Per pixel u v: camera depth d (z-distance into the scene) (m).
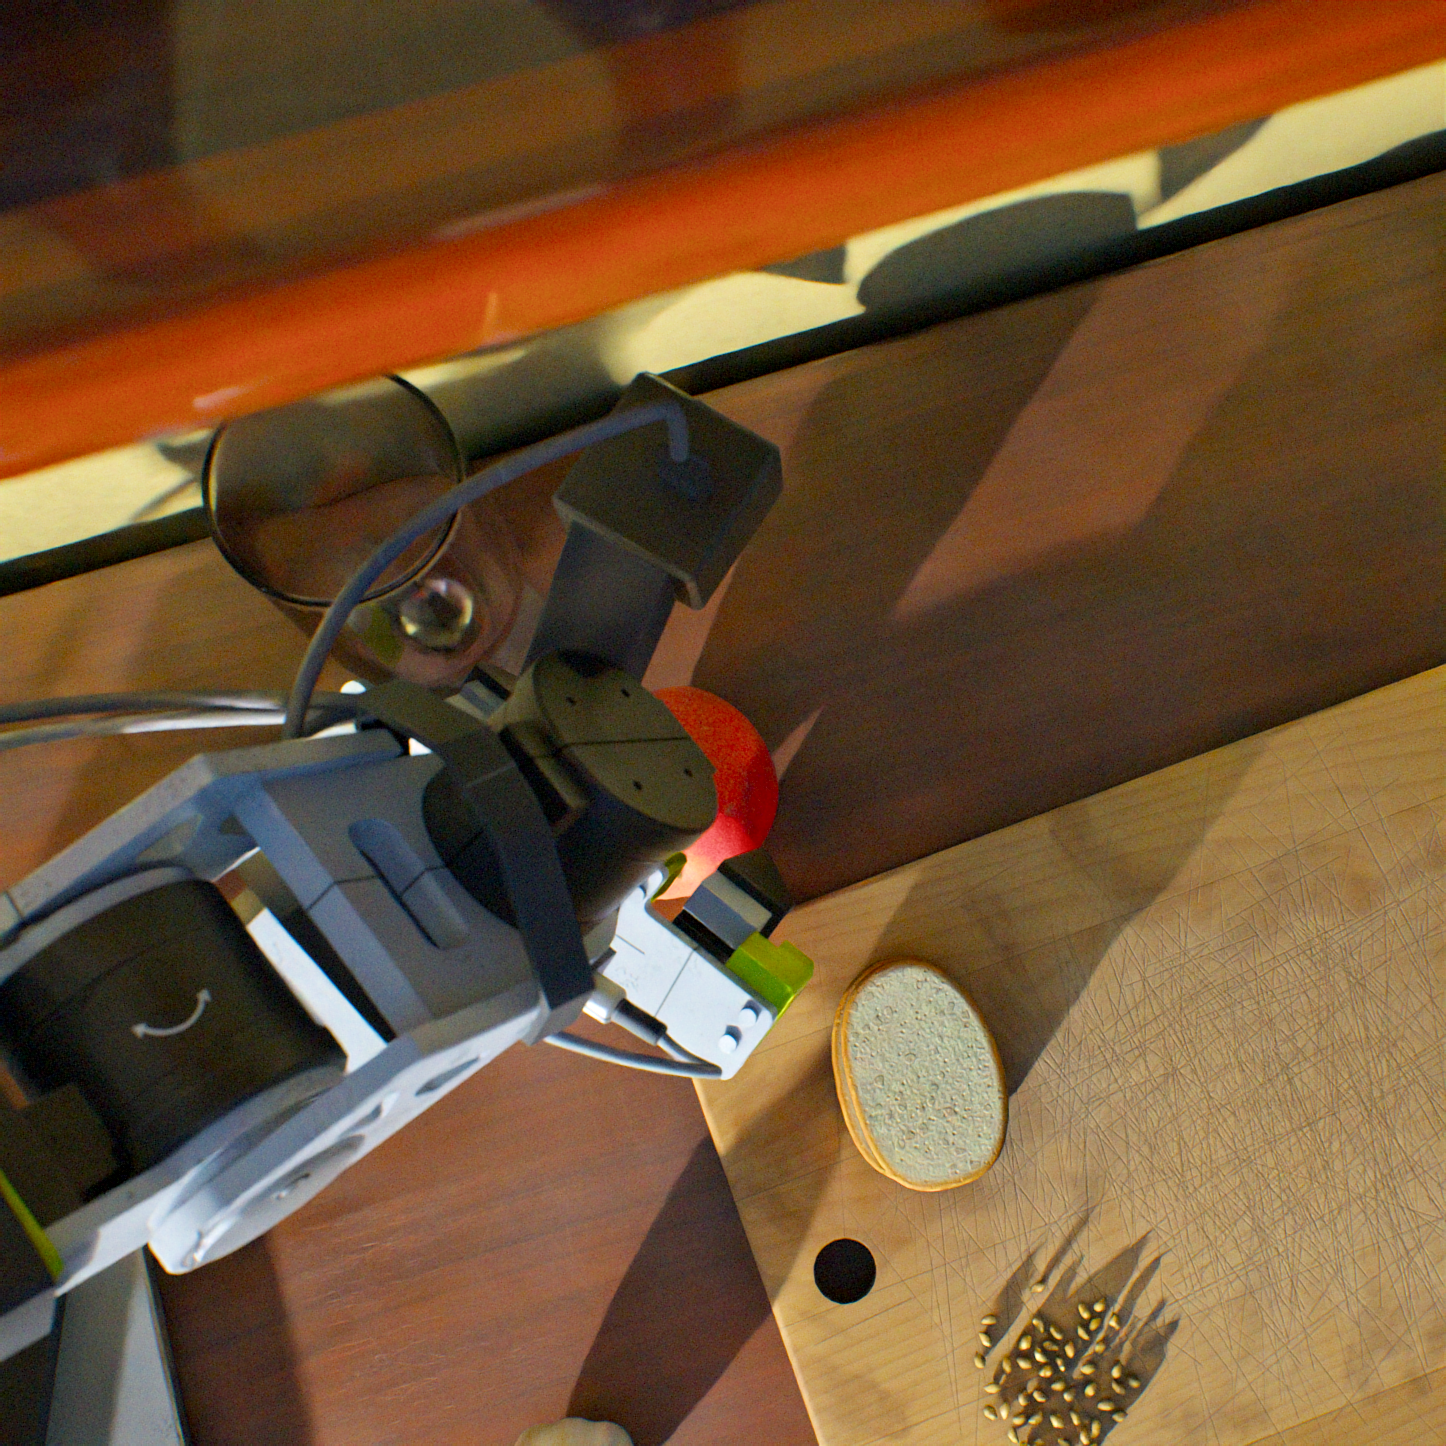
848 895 0.625
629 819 0.392
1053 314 0.688
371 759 0.410
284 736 0.406
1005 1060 0.615
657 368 0.682
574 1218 0.624
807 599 0.666
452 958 0.385
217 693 0.414
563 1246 0.622
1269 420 0.680
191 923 0.363
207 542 0.670
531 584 0.667
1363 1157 0.609
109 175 0.187
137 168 0.187
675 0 0.191
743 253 0.203
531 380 0.660
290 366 0.196
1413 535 0.671
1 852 0.648
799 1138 0.610
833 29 0.190
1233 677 0.661
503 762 0.378
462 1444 0.610
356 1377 0.614
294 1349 0.616
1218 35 0.192
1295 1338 0.598
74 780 0.653
